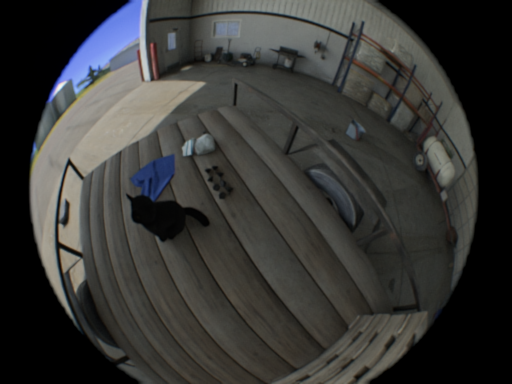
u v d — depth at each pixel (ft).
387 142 9.261
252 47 13.634
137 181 2.526
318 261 2.229
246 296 1.845
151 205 1.500
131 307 1.278
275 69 14.425
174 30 8.390
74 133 6.111
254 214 2.577
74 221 2.847
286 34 11.010
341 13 4.983
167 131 3.469
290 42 11.994
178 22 7.643
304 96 10.050
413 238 4.498
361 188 1.979
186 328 1.380
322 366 0.770
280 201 2.763
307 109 8.701
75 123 7.370
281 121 7.328
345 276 2.079
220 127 3.693
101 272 1.394
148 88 9.619
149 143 3.192
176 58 12.747
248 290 1.900
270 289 1.936
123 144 5.482
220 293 1.825
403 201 5.780
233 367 1.019
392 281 3.361
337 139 7.333
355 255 2.302
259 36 11.949
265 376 0.894
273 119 7.332
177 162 2.954
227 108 4.254
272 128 6.869
